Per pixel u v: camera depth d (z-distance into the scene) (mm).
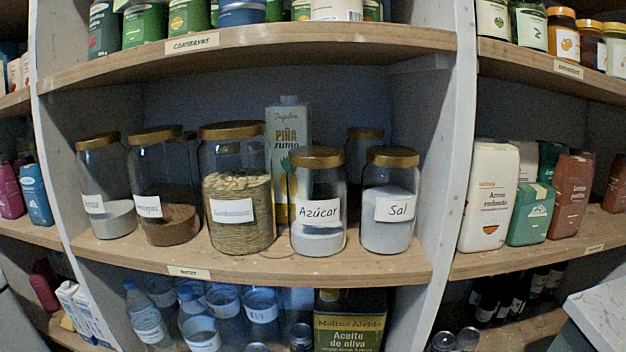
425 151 437
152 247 432
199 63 424
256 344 614
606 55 283
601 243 368
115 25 326
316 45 320
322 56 454
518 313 701
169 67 411
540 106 657
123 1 289
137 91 653
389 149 420
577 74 276
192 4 310
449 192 347
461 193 347
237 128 371
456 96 309
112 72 314
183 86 683
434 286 396
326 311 523
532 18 292
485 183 369
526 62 281
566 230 397
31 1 253
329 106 694
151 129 427
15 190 465
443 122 356
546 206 380
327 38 291
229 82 679
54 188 375
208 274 396
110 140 413
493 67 379
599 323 252
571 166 362
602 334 232
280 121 468
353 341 543
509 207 382
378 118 699
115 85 533
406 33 284
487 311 695
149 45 292
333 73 667
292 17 406
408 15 461
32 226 444
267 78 675
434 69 360
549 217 385
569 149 453
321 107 695
